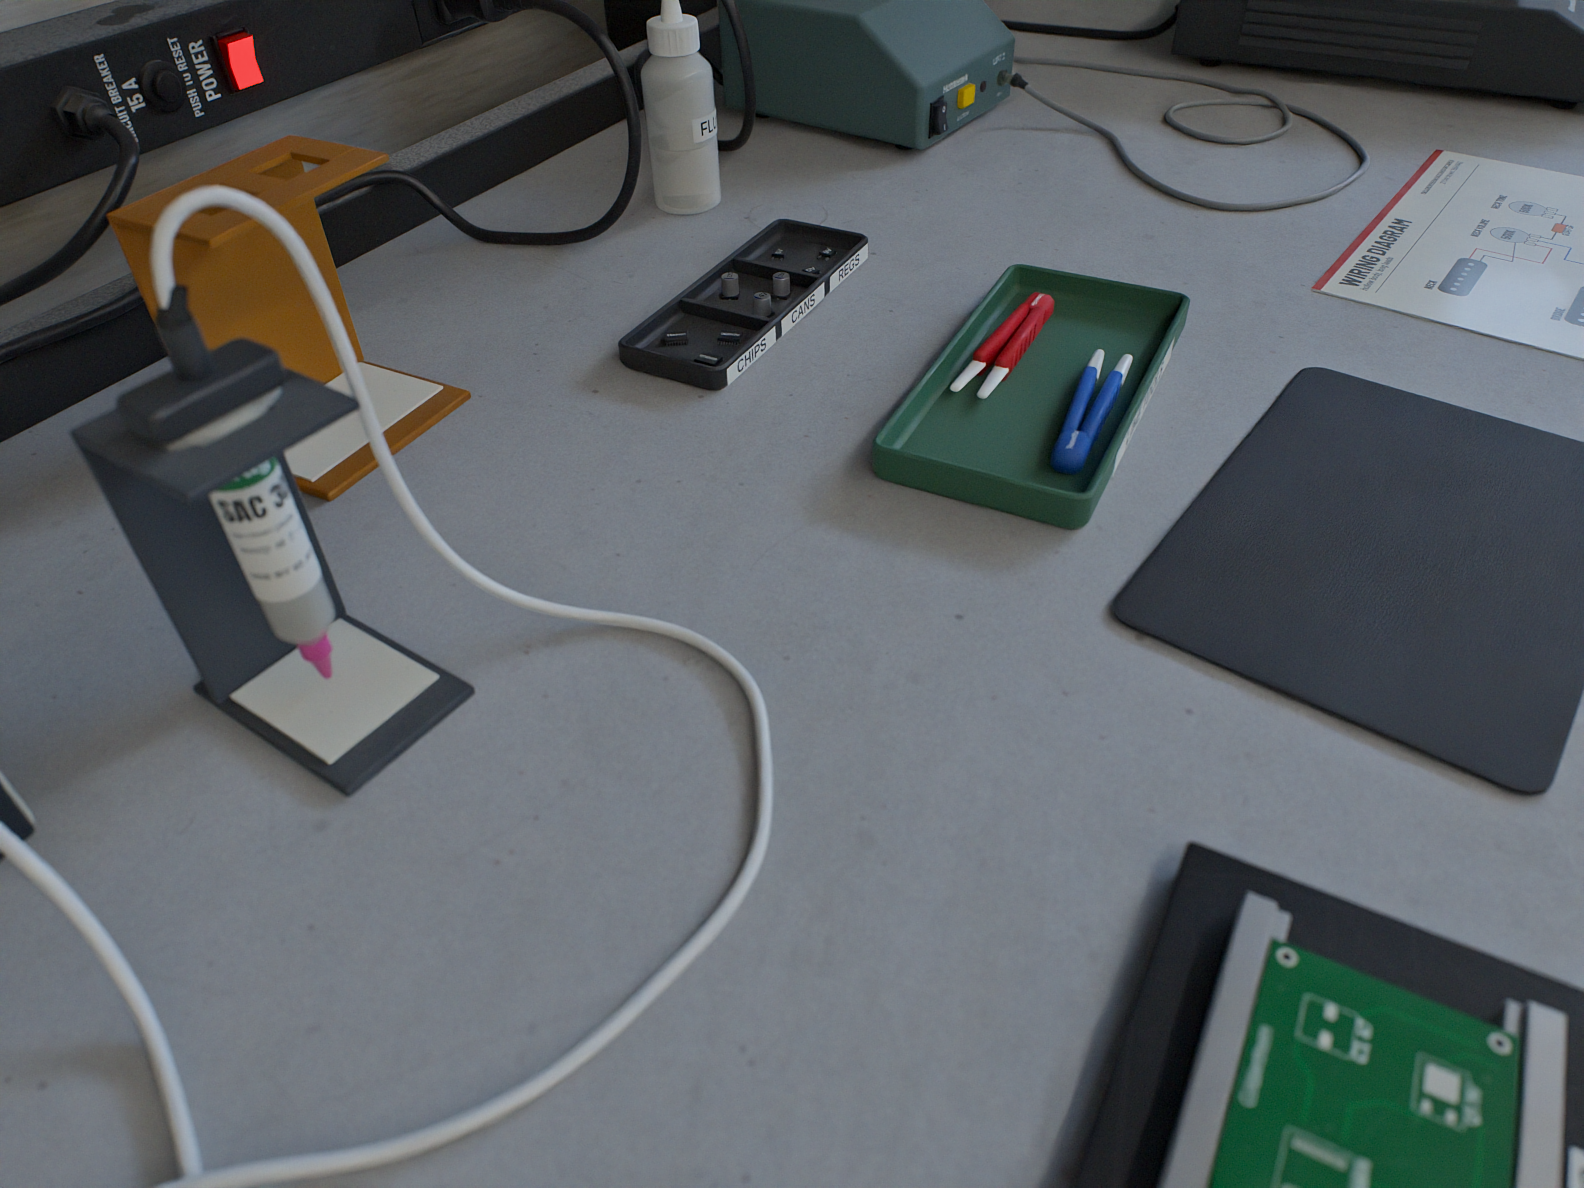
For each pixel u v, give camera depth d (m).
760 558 0.399
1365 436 0.441
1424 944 0.269
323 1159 0.243
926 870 0.300
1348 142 0.675
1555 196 0.608
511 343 0.522
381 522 0.422
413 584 0.394
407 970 0.282
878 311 0.535
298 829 0.316
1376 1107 0.233
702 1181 0.242
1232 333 0.509
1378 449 0.434
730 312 0.516
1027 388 0.472
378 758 0.329
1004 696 0.346
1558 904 0.286
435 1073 0.262
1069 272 0.525
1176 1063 0.249
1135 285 0.513
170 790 0.328
